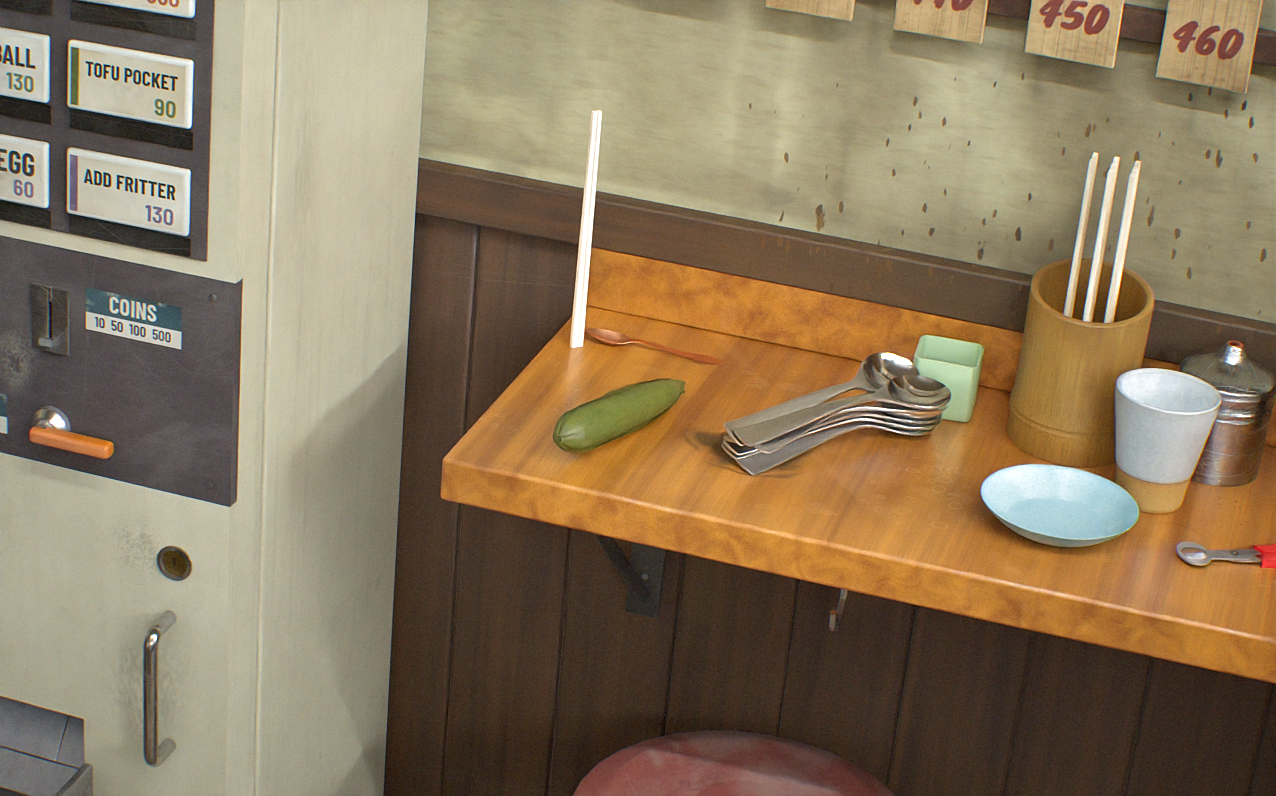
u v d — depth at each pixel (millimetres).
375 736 2401
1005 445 2016
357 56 2000
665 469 1930
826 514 1884
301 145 1929
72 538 2007
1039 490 1931
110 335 1921
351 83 2000
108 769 2088
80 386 1948
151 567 1993
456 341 2271
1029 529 1880
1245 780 2194
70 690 2068
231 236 1855
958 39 1989
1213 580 1837
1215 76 1936
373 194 2100
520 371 2262
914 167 2076
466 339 2267
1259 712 2164
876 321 2120
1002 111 2034
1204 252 2026
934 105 2050
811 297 2130
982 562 1835
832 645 2270
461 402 2294
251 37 1802
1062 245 2062
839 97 2073
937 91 2045
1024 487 1929
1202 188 2006
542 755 2413
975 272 2075
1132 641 1798
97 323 1920
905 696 2267
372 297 2149
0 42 1842
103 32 1821
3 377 1968
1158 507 1924
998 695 2237
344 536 2204
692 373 2092
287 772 2185
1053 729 2234
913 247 2103
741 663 2306
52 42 1837
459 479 1921
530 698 2392
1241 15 1912
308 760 2231
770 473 1938
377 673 2368
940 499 1921
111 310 1912
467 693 2413
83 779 2078
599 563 2313
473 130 2187
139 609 2013
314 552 2140
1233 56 1926
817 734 2310
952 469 1969
